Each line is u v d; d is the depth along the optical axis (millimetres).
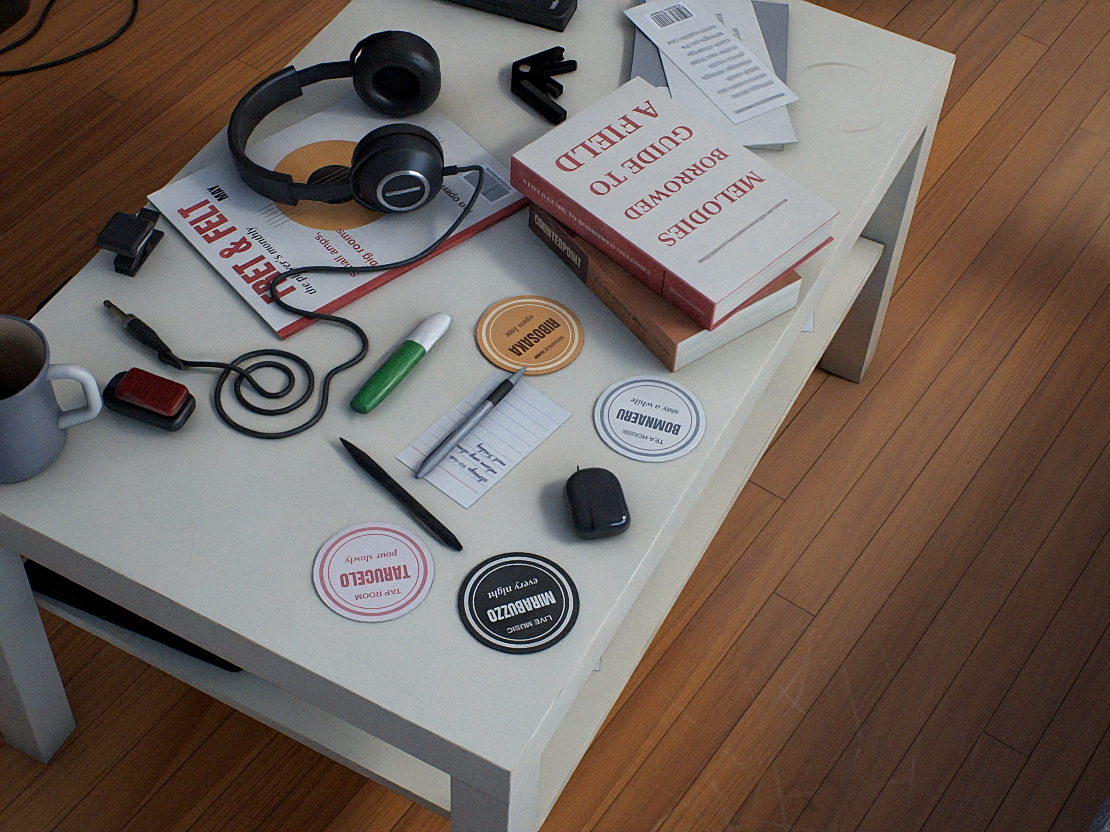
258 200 1573
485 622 1308
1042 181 2305
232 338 1476
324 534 1354
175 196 1572
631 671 1559
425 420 1429
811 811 1720
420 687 1273
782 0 1795
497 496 1384
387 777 1476
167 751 1731
